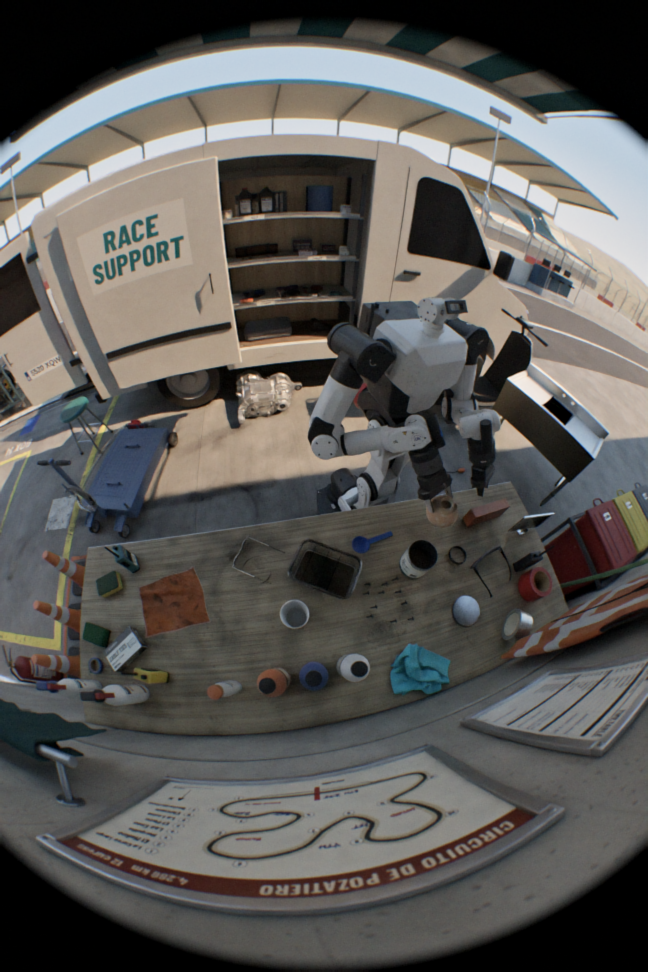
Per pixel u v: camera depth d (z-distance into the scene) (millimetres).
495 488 1074
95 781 181
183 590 805
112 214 847
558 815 60
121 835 81
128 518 1864
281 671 604
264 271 1950
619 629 376
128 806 141
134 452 1989
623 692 161
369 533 949
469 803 137
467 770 197
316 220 1626
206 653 713
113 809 120
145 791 192
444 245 1544
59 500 1904
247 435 2340
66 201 586
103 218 838
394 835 122
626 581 781
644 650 213
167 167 744
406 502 1021
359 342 612
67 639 1307
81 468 2108
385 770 273
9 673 997
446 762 237
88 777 184
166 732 560
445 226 1400
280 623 779
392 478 1242
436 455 755
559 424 1593
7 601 1322
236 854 102
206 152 740
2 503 1826
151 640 712
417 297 1955
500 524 981
